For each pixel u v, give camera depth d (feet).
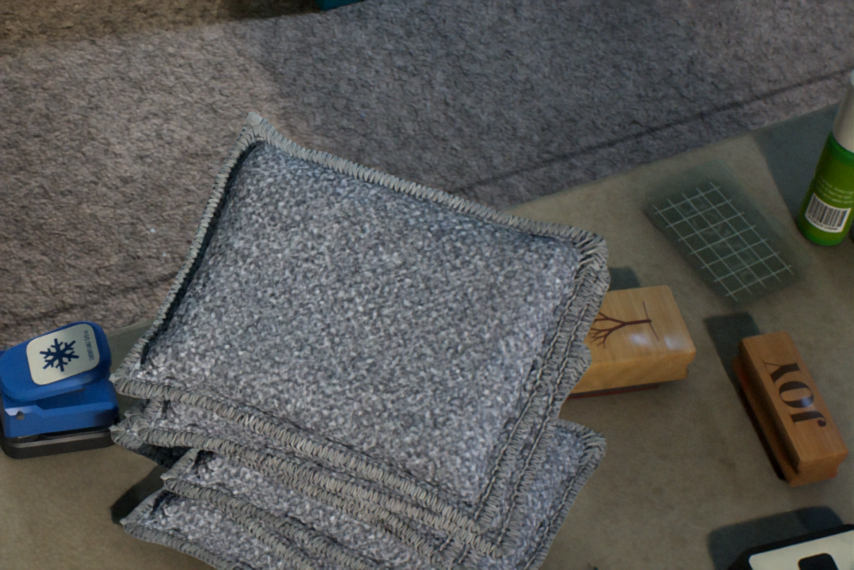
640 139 6.574
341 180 2.236
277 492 2.398
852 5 7.078
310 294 2.178
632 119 6.639
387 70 6.790
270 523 2.398
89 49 6.851
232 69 6.787
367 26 6.943
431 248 2.158
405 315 2.136
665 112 6.665
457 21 6.967
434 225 2.173
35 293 6.106
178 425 2.288
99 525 2.628
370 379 2.117
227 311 2.199
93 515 2.639
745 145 3.116
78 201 6.367
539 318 2.105
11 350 2.667
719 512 2.632
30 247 6.233
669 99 6.709
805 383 2.678
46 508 2.646
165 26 6.933
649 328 2.748
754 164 3.087
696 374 2.797
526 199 6.381
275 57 6.829
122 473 2.685
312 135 6.573
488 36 6.915
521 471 2.144
